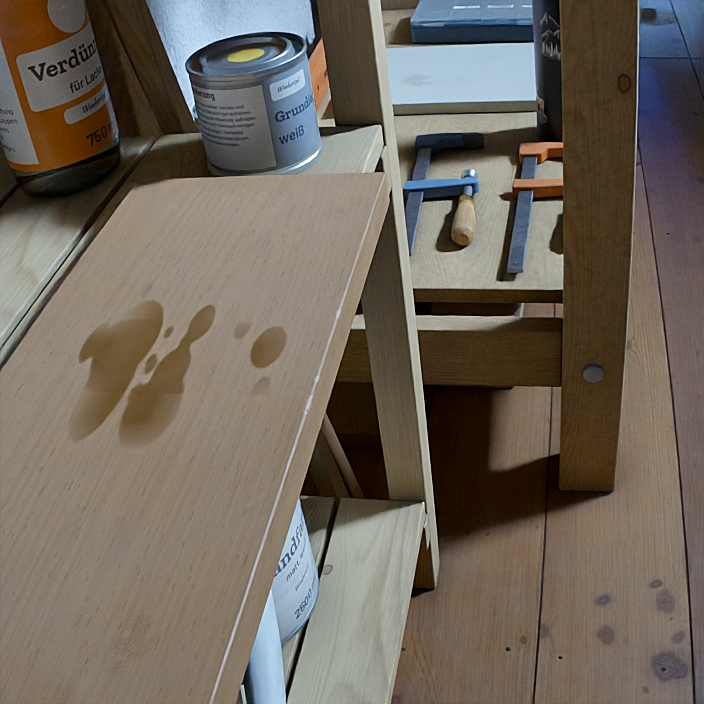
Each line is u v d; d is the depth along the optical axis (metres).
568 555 0.916
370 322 0.714
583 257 0.802
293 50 0.547
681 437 1.021
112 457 0.356
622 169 0.742
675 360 1.124
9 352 0.457
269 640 0.440
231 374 0.387
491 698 0.802
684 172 1.485
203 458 0.349
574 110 0.719
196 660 0.278
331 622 0.736
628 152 0.731
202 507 0.329
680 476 0.977
